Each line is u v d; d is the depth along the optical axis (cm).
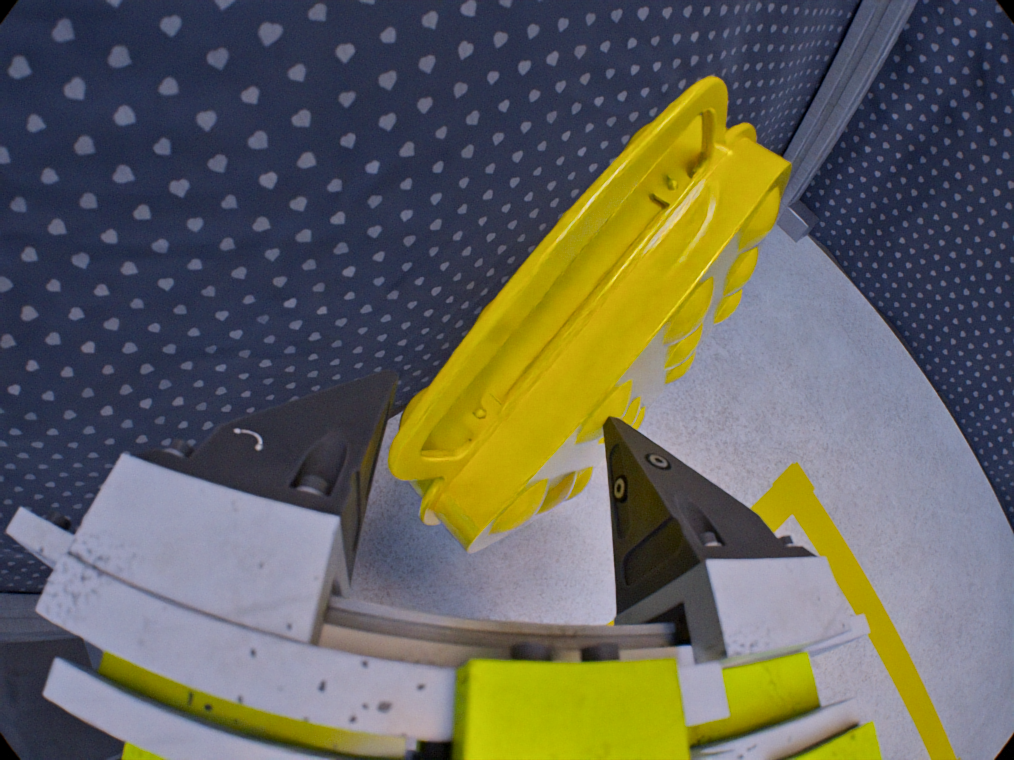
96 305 12.8
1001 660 21.7
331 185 16.0
